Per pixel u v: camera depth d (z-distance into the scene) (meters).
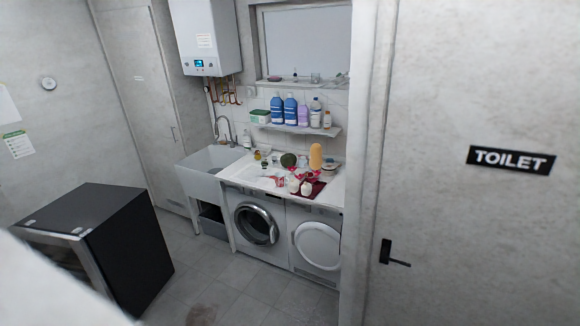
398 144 1.045
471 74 0.844
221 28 2.156
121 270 1.965
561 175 0.843
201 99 2.783
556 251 0.940
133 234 2.047
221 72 2.246
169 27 2.337
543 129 0.817
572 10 0.689
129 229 2.008
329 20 2.061
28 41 2.231
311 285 2.350
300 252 2.218
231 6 2.204
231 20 2.232
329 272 2.222
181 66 2.509
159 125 2.761
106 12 2.429
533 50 0.754
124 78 2.709
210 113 2.904
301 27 2.184
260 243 2.436
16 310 0.263
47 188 2.525
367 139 1.080
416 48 0.884
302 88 2.268
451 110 0.911
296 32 2.220
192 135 2.769
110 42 2.578
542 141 0.830
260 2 2.128
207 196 2.563
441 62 0.868
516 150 0.870
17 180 2.332
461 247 1.100
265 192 2.071
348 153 1.162
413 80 0.928
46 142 2.456
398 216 1.177
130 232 2.019
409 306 1.363
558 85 0.760
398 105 0.985
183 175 2.588
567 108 0.771
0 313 0.261
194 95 2.698
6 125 2.211
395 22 0.880
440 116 0.935
